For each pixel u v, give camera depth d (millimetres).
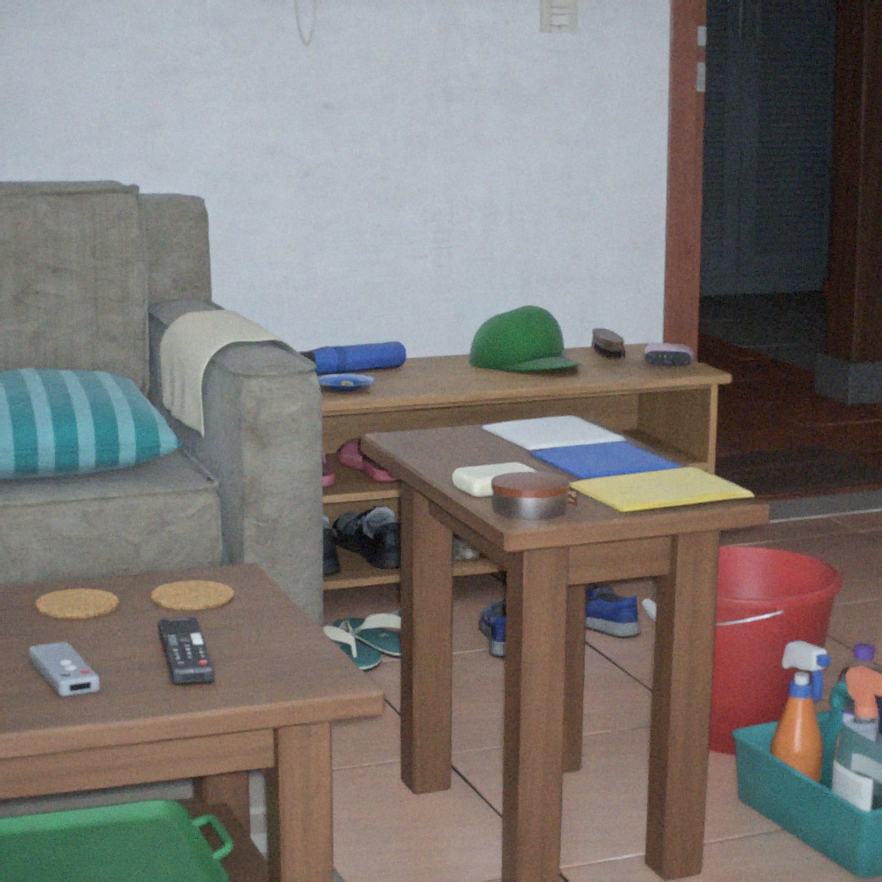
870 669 2596
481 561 3746
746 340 6512
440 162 3855
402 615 2828
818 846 2643
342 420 3892
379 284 3865
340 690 2058
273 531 2943
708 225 7325
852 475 4705
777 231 7433
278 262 3782
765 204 7390
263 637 2222
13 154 3554
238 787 2456
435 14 3784
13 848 2295
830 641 3521
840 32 5417
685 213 4057
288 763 2085
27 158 3565
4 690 2040
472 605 3727
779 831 2718
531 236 3958
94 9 3548
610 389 3691
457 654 3454
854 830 2554
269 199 3748
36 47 3525
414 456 2673
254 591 2390
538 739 2444
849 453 4956
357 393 3575
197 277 3536
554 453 2670
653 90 3984
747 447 5008
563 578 2406
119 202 3244
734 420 5317
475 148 3874
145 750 2046
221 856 2248
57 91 3557
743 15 7177
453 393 3581
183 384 3155
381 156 3809
